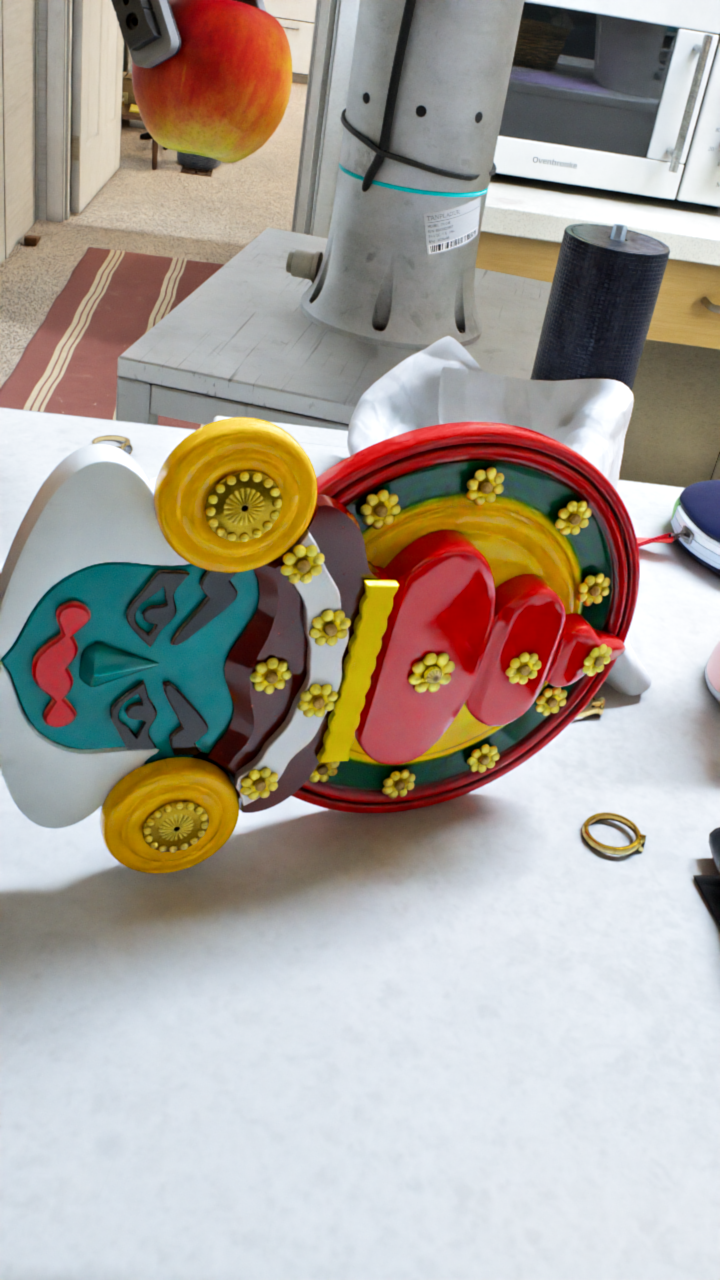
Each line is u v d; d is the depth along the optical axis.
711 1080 0.338
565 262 0.556
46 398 2.965
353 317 0.949
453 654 0.365
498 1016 0.347
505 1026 0.344
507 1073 0.331
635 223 1.499
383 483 0.336
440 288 0.944
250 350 0.894
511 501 0.357
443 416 0.573
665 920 0.391
